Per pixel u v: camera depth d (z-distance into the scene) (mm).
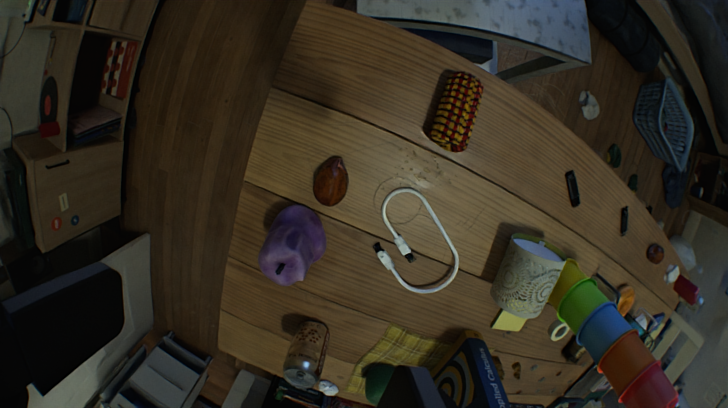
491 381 324
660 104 599
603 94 846
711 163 609
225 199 1214
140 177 1226
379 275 423
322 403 1438
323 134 359
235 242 429
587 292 296
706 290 576
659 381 106
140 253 1274
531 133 327
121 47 855
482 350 394
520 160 342
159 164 1188
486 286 414
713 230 602
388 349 475
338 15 301
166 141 1143
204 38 960
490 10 313
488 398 292
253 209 406
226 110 1072
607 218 349
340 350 489
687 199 880
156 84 1043
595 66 807
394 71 323
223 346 531
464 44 635
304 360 364
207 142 1128
